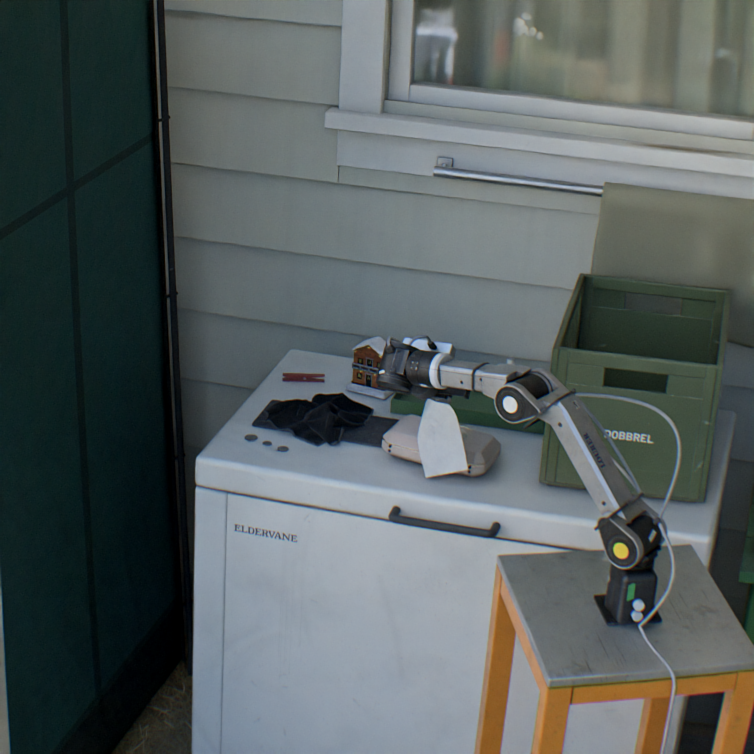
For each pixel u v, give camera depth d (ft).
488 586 9.646
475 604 9.702
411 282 11.743
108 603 11.022
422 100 11.526
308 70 11.610
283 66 11.663
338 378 11.246
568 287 11.345
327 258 11.915
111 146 10.613
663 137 10.931
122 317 10.961
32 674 9.935
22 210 9.489
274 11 11.578
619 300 10.658
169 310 12.422
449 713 9.939
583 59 11.444
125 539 11.242
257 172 11.896
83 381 10.434
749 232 10.560
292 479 9.880
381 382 9.085
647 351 10.681
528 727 9.786
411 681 9.970
